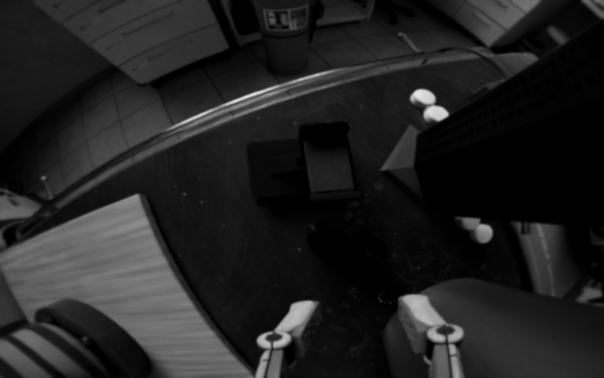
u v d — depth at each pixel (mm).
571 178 55
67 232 212
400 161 213
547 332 66
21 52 464
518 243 206
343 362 211
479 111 110
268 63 960
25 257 212
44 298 207
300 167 186
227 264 222
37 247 213
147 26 551
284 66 931
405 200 222
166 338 202
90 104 1052
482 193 118
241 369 197
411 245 219
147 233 210
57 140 1045
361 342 213
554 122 54
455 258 217
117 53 618
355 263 156
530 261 198
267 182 204
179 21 598
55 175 1028
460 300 160
